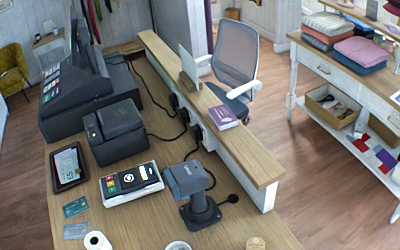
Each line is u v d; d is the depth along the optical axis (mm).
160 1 3298
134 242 678
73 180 848
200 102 869
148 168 818
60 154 944
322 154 2060
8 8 2661
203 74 3066
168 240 680
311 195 1790
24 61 2923
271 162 660
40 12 2958
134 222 727
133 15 3613
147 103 1149
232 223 705
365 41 1562
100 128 904
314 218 1650
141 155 924
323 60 1729
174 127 1019
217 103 857
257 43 1715
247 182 745
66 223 725
